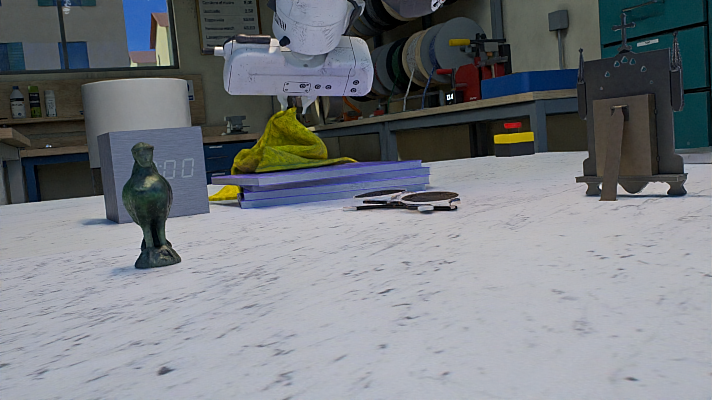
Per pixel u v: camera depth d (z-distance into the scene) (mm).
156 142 797
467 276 340
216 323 290
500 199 695
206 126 5610
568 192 707
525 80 2662
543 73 2682
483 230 491
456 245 436
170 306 331
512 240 437
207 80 5598
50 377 237
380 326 263
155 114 1608
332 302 310
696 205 528
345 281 353
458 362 215
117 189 780
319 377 212
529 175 995
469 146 4071
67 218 931
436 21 4268
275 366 226
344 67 933
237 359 238
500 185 864
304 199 857
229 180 900
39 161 4594
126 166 783
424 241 464
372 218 624
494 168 1245
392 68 4160
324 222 625
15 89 4998
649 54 605
